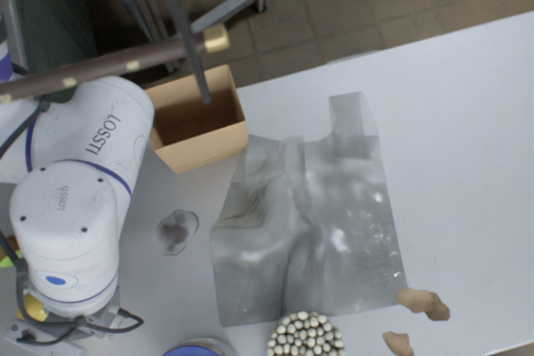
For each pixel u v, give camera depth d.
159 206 0.932
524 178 0.934
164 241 0.920
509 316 0.889
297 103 0.966
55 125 0.662
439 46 0.985
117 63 0.364
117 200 0.641
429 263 0.907
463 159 0.942
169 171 0.944
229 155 0.933
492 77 0.972
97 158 0.640
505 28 0.990
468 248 0.912
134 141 0.686
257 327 0.890
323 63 1.879
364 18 1.911
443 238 0.915
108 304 0.740
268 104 0.966
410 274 0.904
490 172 0.937
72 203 0.569
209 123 0.959
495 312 0.891
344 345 0.813
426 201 0.928
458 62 0.978
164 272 0.909
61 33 1.393
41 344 0.661
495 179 0.935
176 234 0.921
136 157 0.687
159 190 0.937
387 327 0.888
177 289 0.903
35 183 0.573
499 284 0.899
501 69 0.975
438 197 0.930
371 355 0.879
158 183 0.940
